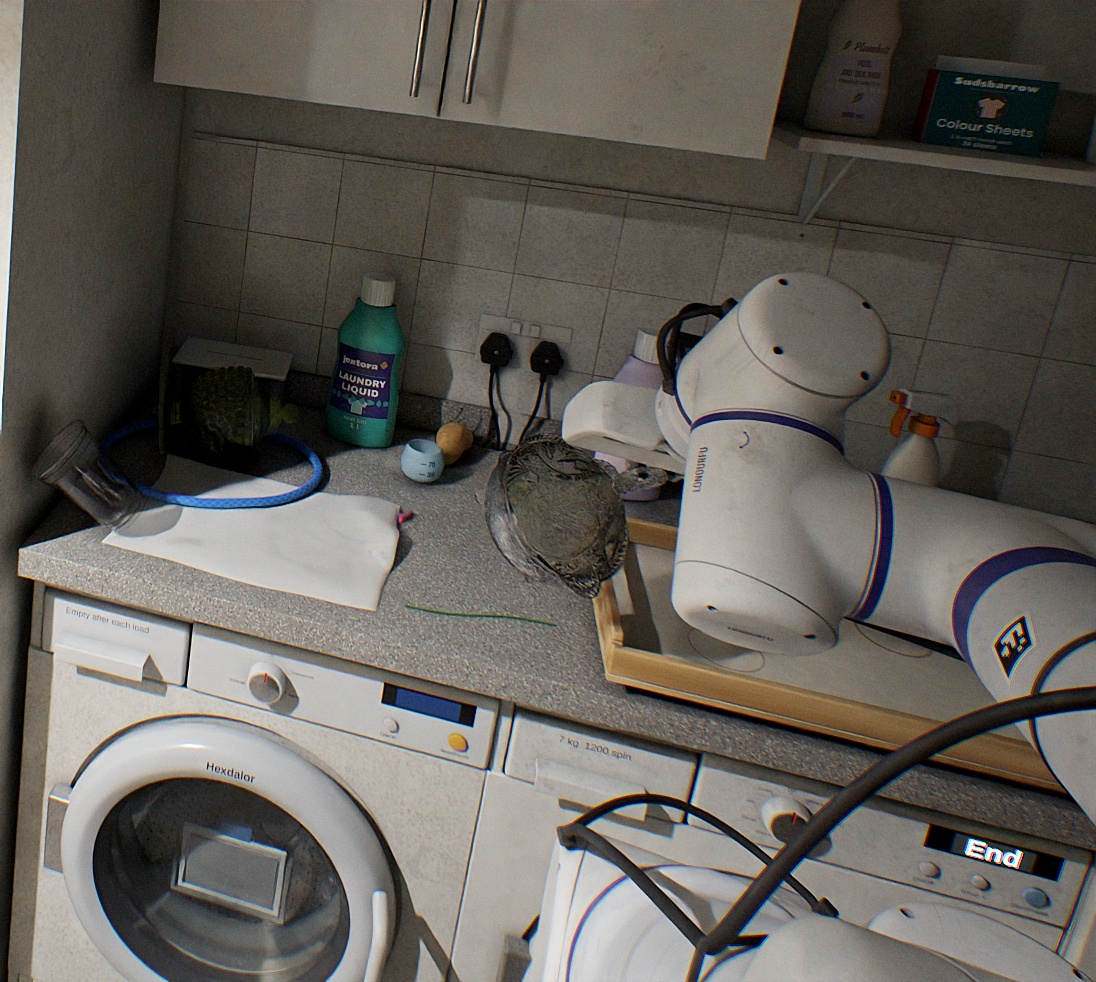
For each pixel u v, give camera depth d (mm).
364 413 1606
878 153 1254
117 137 1424
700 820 1132
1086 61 1381
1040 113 1300
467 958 1251
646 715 1079
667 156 1544
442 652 1130
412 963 1273
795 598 633
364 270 1696
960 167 1234
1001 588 559
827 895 1115
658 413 855
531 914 1216
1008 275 1450
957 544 625
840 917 1117
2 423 1190
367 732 1220
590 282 1604
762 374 700
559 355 1615
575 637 1181
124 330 1595
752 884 377
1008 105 1309
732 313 739
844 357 685
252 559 1274
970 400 1495
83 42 1250
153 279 1708
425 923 1257
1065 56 1386
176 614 1206
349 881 1219
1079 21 1374
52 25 1154
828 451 688
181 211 1768
